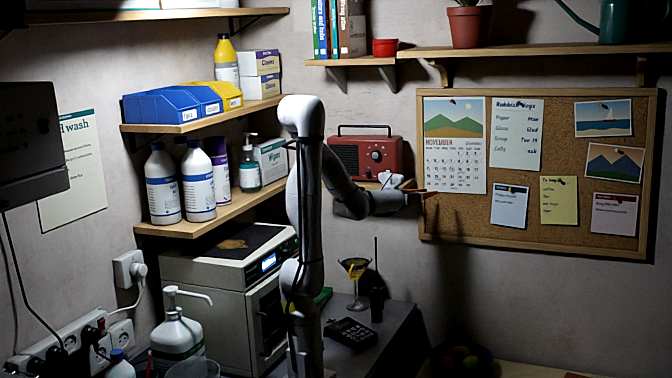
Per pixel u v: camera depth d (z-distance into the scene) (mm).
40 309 1528
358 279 2315
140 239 1836
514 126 1956
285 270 1686
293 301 1696
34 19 1228
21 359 1443
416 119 2064
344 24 1926
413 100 2071
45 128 1175
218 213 1881
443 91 2008
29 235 1488
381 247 2247
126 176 1770
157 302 1920
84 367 1645
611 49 1630
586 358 2062
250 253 1788
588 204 1931
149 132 1698
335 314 2170
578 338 2056
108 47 1681
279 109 1631
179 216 1812
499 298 2126
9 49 1412
